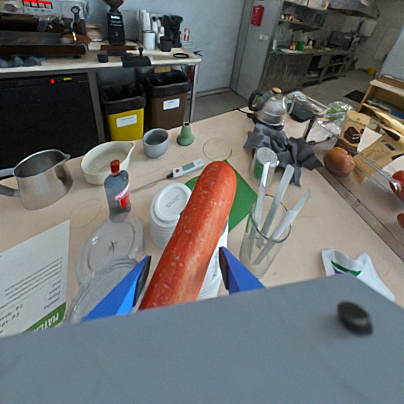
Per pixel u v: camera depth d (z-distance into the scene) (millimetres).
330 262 332
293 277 312
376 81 1892
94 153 431
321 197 467
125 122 1532
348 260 315
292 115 819
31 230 314
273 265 323
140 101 1503
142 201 388
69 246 303
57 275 271
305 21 3485
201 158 523
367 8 3896
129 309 86
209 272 210
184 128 549
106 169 436
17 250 288
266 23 2398
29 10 999
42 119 1142
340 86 4450
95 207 363
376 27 6255
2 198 352
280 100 676
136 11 1874
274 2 2255
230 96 2943
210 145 578
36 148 1185
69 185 383
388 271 342
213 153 548
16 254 284
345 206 454
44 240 305
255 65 2655
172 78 1958
